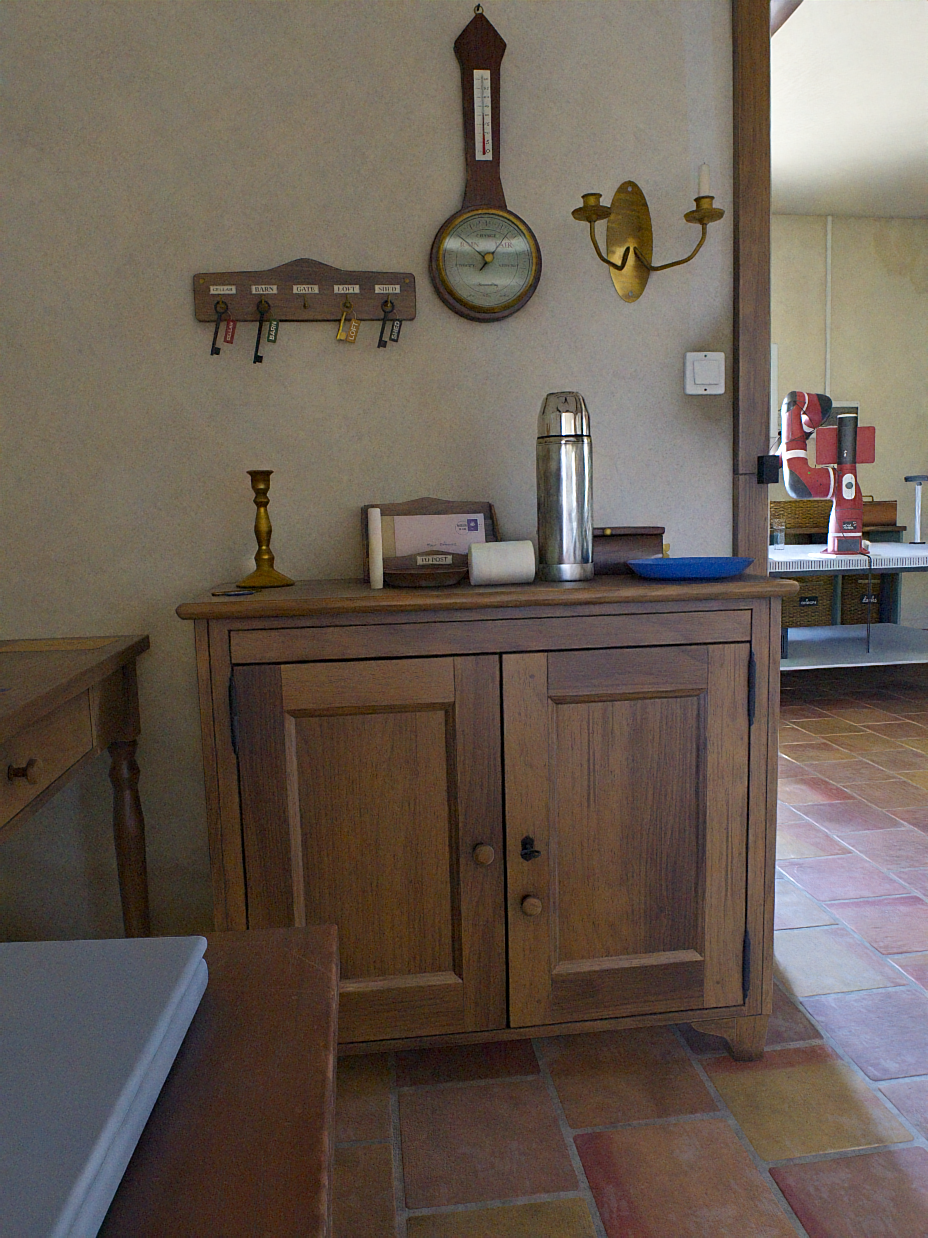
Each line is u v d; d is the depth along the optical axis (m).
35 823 1.676
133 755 1.440
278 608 1.261
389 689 1.316
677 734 1.389
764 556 1.756
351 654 1.304
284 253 1.610
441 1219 1.156
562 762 1.372
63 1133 0.218
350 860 1.350
